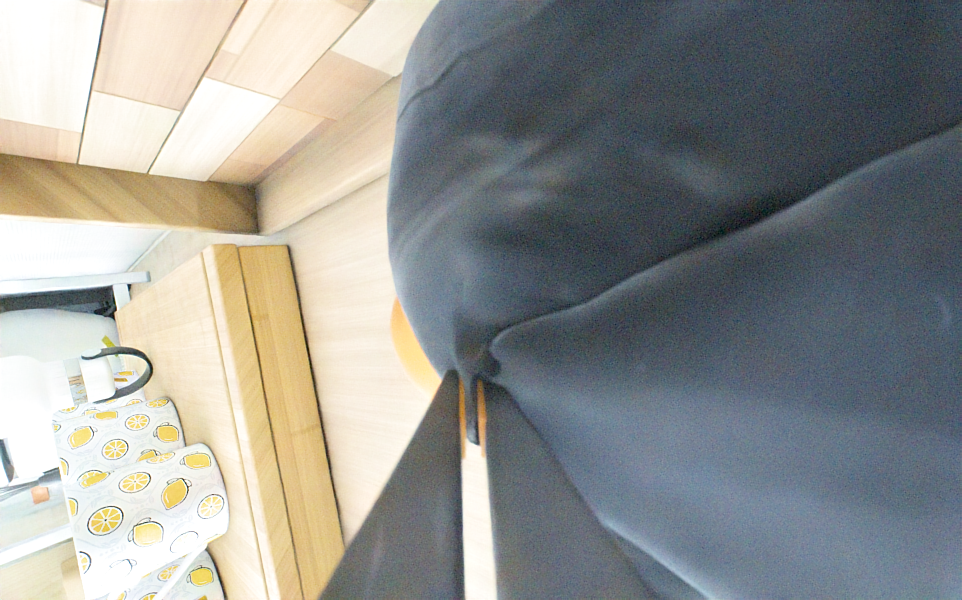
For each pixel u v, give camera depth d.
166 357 0.410
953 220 0.060
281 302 0.298
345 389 0.282
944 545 0.069
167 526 0.295
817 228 0.069
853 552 0.077
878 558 0.075
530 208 0.096
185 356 0.356
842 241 0.067
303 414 0.301
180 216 0.271
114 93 0.176
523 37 0.109
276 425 0.287
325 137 0.232
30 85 0.165
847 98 0.077
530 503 0.080
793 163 0.085
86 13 0.133
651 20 0.094
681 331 0.080
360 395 0.269
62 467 0.342
